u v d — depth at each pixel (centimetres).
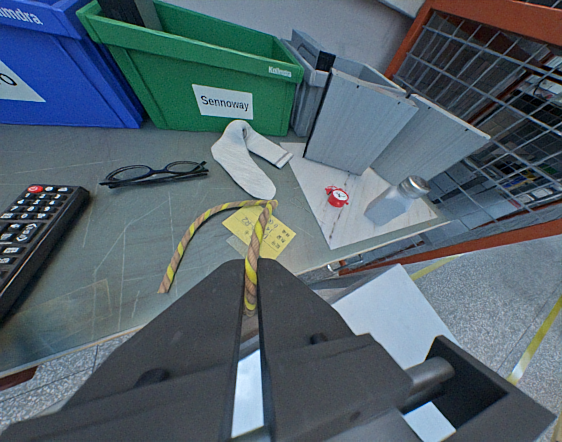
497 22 28.6
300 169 30.8
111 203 18.7
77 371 55.5
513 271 145.5
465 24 42.0
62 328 12.5
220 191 23.5
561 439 80.2
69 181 18.8
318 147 30.3
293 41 32.4
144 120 27.7
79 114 22.3
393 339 21.0
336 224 25.4
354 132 26.5
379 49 47.2
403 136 29.7
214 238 19.5
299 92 32.6
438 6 35.2
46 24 15.4
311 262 20.9
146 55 19.6
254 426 14.1
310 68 26.3
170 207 20.2
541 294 137.9
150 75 21.2
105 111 22.9
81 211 17.4
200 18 27.8
